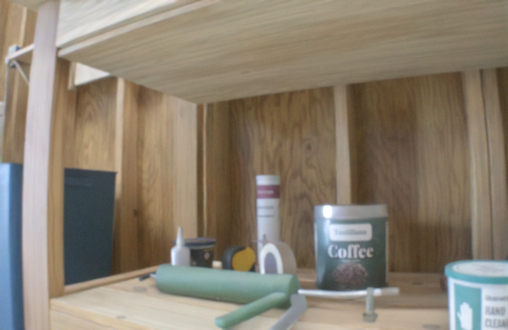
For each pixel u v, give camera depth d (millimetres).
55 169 653
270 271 743
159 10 540
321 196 1063
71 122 1579
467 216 877
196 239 932
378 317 526
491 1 466
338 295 562
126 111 1353
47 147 644
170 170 1320
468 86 822
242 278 619
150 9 538
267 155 1152
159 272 688
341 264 664
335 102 975
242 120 1203
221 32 598
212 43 643
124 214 1312
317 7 513
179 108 1120
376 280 657
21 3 697
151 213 1346
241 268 841
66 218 1023
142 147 1393
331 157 1059
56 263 638
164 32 590
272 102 1159
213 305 620
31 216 654
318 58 720
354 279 653
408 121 967
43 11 702
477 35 581
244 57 715
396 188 968
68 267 1020
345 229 667
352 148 980
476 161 803
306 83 889
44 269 624
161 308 596
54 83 658
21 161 1734
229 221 1184
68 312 588
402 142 970
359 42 636
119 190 1310
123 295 668
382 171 989
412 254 932
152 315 557
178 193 1094
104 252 1154
